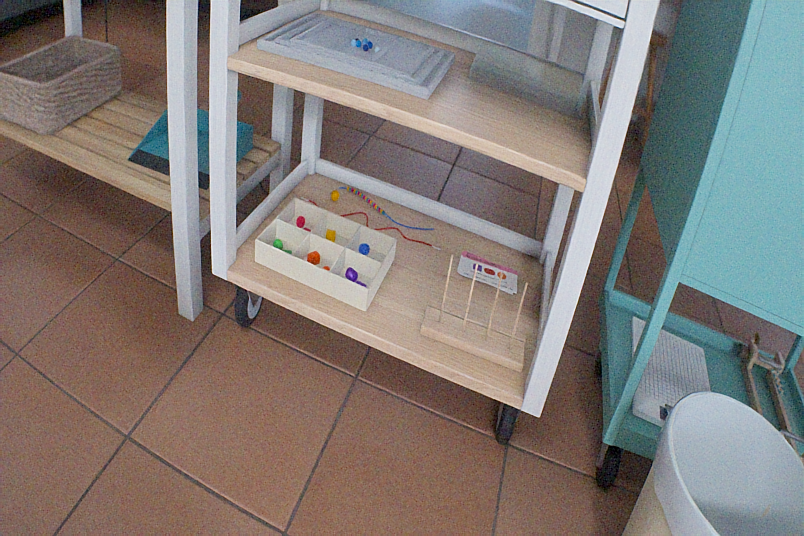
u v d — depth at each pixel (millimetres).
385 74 828
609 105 667
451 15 3900
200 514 776
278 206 1188
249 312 1073
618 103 662
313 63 851
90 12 2642
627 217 1093
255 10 2776
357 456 924
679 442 741
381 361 1111
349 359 1097
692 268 725
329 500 848
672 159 824
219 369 1004
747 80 605
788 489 640
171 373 969
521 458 984
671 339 1102
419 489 897
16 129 1158
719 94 645
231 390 973
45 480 737
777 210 649
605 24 981
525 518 886
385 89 821
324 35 976
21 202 1256
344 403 1011
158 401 914
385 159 1819
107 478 775
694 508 552
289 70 813
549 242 1193
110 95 1354
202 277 1193
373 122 2042
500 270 1159
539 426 1053
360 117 2056
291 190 1245
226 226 951
